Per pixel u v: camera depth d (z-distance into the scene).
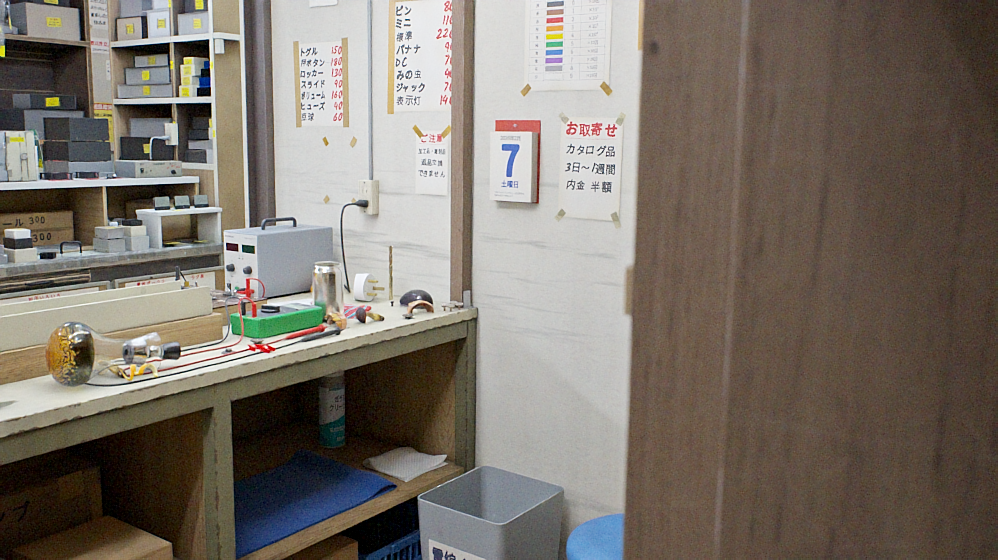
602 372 1.914
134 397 1.388
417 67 2.119
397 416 2.249
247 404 2.322
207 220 3.520
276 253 2.150
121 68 3.894
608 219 1.862
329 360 1.723
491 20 1.980
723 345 0.362
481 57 2.007
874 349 0.287
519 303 2.022
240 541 1.703
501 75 1.981
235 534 1.734
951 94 0.266
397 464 2.120
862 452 0.293
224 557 1.566
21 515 1.558
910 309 0.279
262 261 2.118
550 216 1.947
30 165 3.058
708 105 0.354
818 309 0.296
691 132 0.360
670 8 0.359
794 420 0.305
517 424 2.064
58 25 4.226
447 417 2.151
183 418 1.593
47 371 1.458
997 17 0.257
